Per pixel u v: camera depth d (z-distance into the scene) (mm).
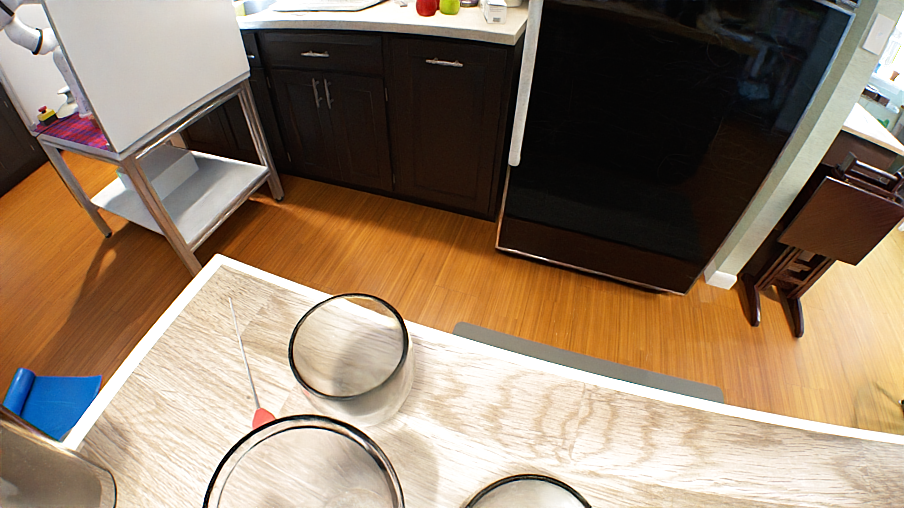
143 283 1474
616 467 251
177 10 991
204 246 1650
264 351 319
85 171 2155
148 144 1069
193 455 246
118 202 1531
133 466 231
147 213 1472
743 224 1325
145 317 1348
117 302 1390
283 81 1488
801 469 228
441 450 265
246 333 331
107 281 1469
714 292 1492
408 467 255
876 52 695
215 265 392
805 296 1458
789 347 1269
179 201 1531
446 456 261
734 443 254
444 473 252
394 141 1556
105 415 257
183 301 354
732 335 1331
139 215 1462
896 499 186
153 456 240
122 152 974
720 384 1184
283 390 294
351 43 1273
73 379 1107
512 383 305
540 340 1345
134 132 993
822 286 1499
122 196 1564
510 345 1311
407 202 1889
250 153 1893
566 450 263
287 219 1791
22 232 1694
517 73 1311
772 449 245
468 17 1207
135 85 946
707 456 250
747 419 268
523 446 267
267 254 1623
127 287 1452
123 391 276
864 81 766
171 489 225
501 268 1590
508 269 1587
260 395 289
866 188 924
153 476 229
